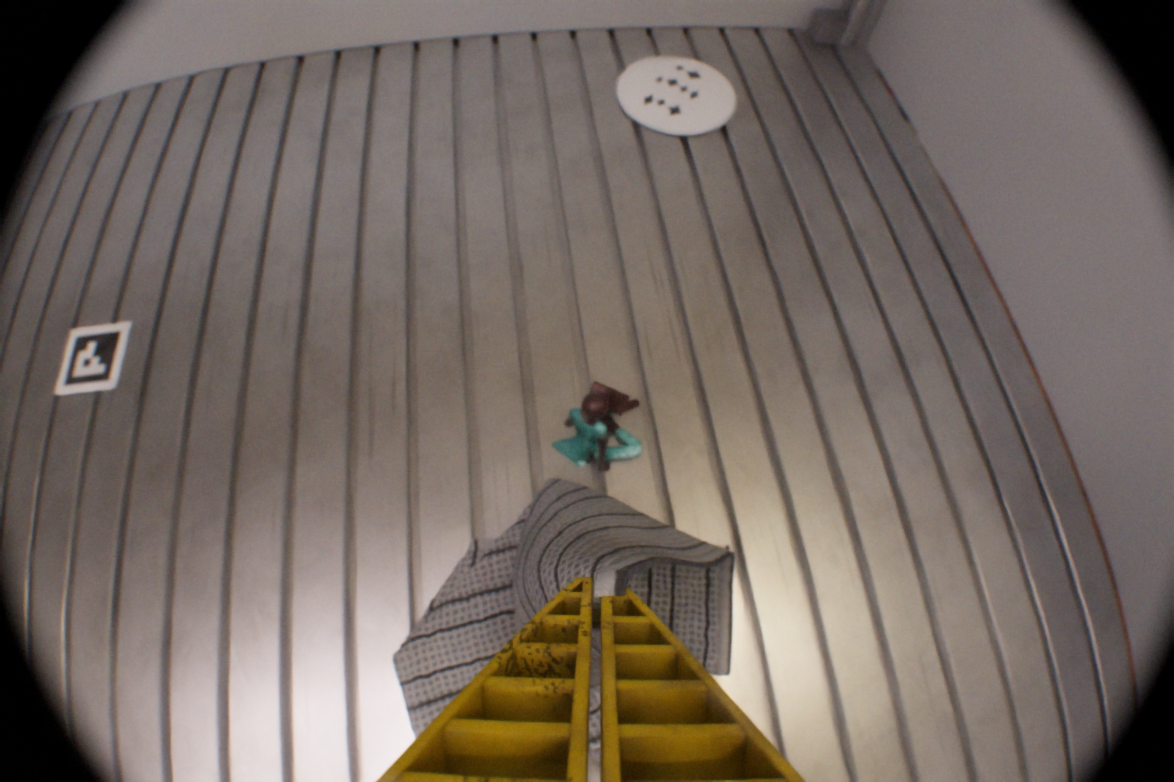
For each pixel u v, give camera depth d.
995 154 0.539
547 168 0.598
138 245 0.540
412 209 0.583
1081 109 0.421
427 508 0.449
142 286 0.520
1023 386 0.521
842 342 0.543
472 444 0.484
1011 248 0.541
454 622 0.397
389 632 0.410
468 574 0.415
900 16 0.638
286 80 0.646
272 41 0.639
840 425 0.495
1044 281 0.505
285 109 0.626
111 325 0.501
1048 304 0.504
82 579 0.407
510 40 0.687
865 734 0.395
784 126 0.645
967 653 0.420
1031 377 0.526
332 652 0.402
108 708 0.369
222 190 0.571
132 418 0.465
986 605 0.439
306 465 0.457
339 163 0.591
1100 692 0.410
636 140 0.623
